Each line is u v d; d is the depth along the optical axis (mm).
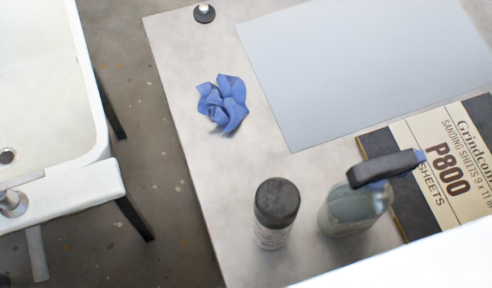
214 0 1107
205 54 1054
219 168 960
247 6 1102
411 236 903
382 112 1008
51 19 1329
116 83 2023
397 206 924
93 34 2108
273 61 1049
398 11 1102
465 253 467
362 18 1093
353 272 459
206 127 991
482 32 1086
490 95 1014
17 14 1279
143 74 2040
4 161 1319
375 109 1011
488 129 985
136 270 1748
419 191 935
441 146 969
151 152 1913
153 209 1830
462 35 1081
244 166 962
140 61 2063
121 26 2126
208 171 957
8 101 1386
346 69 1045
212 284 1734
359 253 903
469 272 461
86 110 1380
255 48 1060
